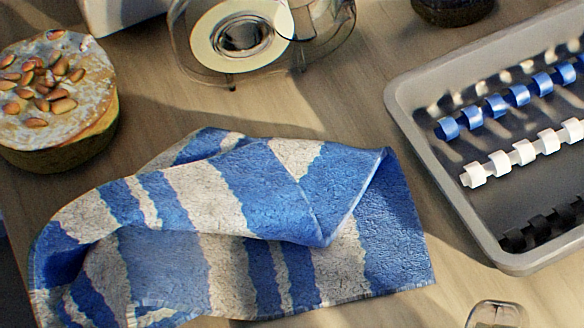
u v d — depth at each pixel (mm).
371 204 644
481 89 683
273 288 618
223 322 614
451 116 659
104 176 664
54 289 616
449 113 677
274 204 613
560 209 625
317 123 679
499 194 647
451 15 705
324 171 644
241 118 682
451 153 662
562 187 649
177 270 595
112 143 676
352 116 681
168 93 694
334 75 697
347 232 634
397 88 652
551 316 611
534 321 610
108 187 599
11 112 645
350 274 621
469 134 669
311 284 619
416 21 717
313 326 611
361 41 710
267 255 629
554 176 653
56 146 642
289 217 614
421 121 673
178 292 587
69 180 663
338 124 678
